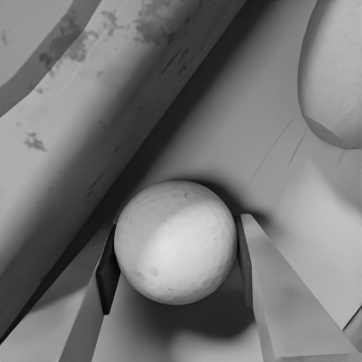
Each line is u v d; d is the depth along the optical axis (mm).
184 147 171
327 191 168
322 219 168
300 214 169
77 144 96
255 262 125
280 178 169
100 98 94
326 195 168
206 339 172
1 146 95
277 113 168
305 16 167
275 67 168
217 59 169
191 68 140
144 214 133
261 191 169
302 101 138
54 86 94
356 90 120
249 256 130
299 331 97
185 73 136
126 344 174
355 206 168
